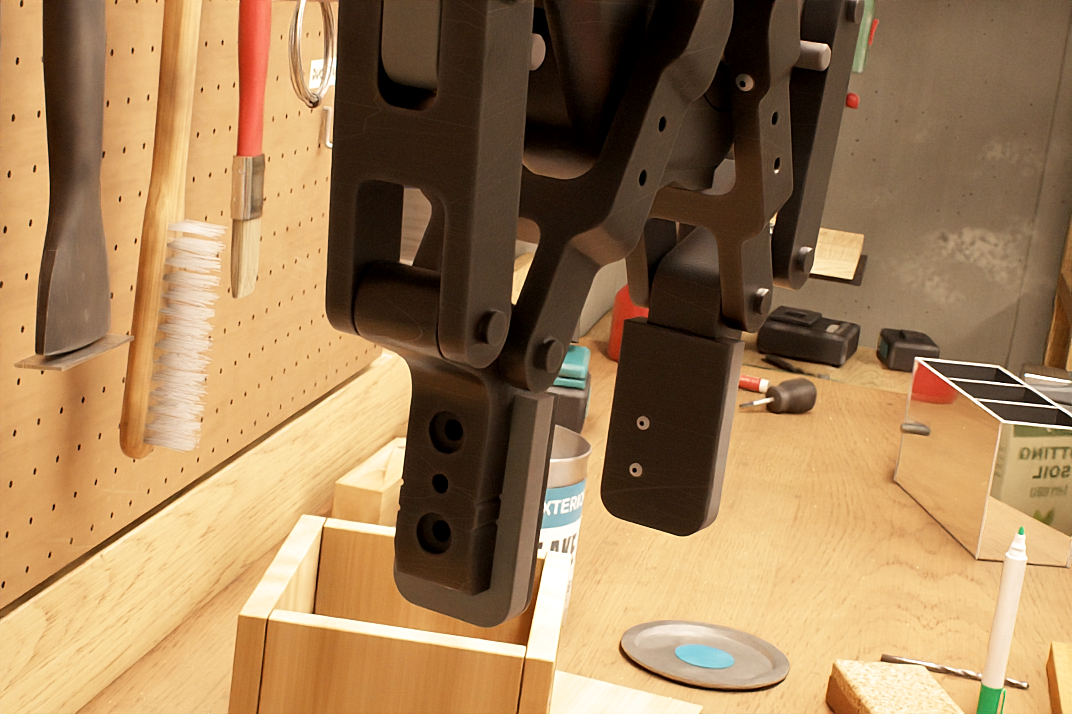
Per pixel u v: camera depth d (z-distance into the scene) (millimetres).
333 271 277
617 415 365
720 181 343
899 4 3460
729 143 332
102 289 866
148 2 997
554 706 1145
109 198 991
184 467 1166
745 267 347
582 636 1298
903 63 3477
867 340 3579
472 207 262
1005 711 1264
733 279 348
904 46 3471
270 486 1359
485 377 285
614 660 1263
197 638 1207
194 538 1221
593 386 2013
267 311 1271
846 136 3521
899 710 1163
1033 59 3429
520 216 292
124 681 1129
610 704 1159
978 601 1481
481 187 263
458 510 293
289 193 1275
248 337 1243
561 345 289
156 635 1182
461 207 263
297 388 1366
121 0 964
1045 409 1640
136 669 1148
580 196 289
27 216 902
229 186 1161
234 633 1223
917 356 2783
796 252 367
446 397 292
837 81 366
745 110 326
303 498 1444
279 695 795
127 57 983
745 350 2798
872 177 3524
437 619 918
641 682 1232
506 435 294
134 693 1114
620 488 367
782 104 333
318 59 1288
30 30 873
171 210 963
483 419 289
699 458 357
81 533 1028
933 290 3537
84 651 1073
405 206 1609
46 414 960
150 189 962
